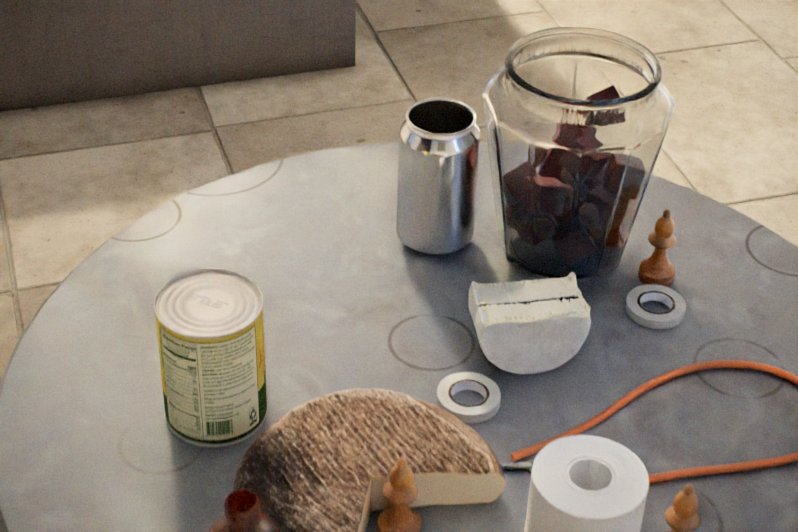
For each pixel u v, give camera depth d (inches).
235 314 37.97
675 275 46.35
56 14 105.97
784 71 117.69
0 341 87.84
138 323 43.67
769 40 121.98
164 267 45.96
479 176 50.69
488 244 47.44
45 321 43.63
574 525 34.04
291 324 43.83
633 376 42.33
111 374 41.78
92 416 40.34
